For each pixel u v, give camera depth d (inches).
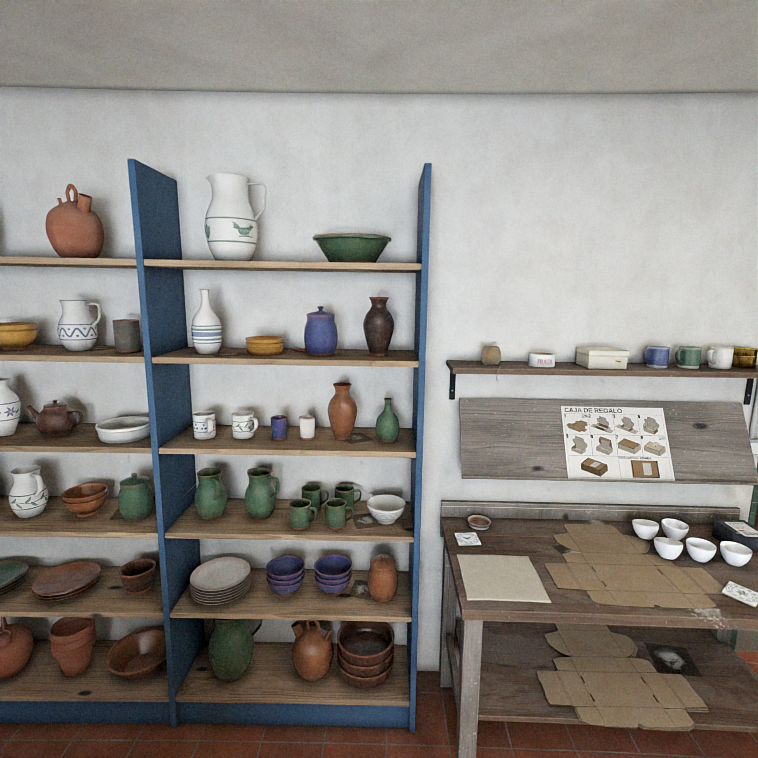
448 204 75.09
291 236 76.36
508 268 76.74
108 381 81.24
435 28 54.35
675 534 76.33
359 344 79.39
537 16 51.92
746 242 75.49
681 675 75.31
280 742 76.37
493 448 77.57
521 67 63.52
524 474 76.30
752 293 76.90
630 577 66.88
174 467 75.55
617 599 62.08
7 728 78.95
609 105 72.18
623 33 55.30
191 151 74.29
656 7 50.40
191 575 78.84
